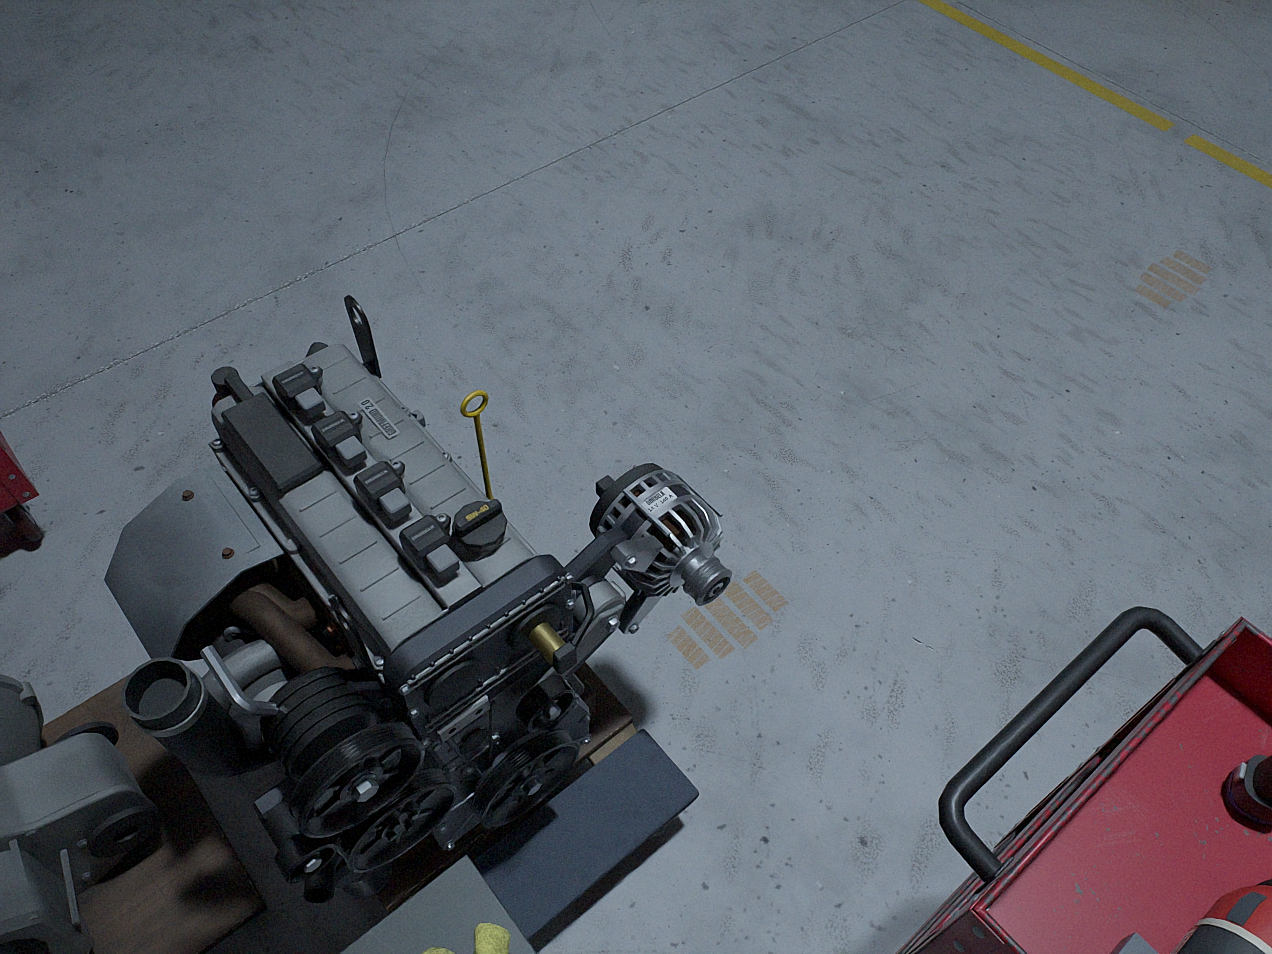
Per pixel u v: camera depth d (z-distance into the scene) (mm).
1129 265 2473
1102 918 838
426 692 983
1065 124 2837
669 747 1681
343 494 1075
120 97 2778
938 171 2684
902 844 1595
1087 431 2138
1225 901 677
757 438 2098
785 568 1905
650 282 2382
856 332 2300
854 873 1566
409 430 1126
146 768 1615
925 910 1535
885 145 2749
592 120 2779
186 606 1057
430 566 993
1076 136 2803
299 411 1131
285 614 1081
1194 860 869
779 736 1699
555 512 1967
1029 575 1912
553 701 1148
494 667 1053
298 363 1184
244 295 2313
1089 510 2010
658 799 1487
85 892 1498
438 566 976
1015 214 2582
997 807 1636
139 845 1541
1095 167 2717
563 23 3088
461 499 1071
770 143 2738
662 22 3110
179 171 2585
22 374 2145
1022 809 1635
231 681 924
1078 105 2898
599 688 1600
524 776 1253
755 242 2483
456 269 2389
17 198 2500
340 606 919
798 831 1603
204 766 956
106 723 1512
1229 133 2835
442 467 1096
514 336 2259
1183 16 3230
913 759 1682
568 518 1960
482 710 1083
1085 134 2810
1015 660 1800
